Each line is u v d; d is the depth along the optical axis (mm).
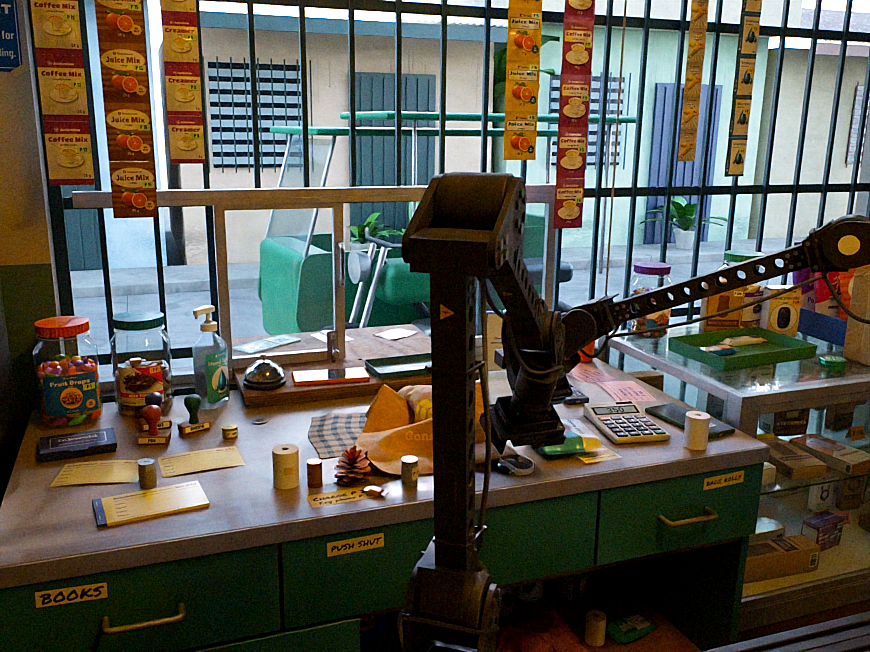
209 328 1516
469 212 718
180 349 1696
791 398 1526
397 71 1703
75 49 1349
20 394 1522
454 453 726
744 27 1793
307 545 1134
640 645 1607
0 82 1389
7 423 1401
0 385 1365
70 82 1356
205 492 1194
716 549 1526
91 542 1049
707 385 1573
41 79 1342
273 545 1116
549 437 1209
